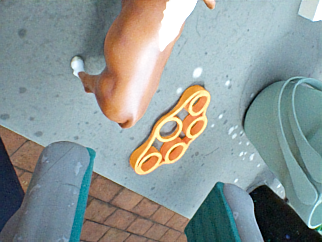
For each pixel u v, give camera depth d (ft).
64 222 0.220
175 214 7.168
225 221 0.309
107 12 0.793
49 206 0.226
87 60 0.826
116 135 1.027
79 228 0.225
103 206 5.429
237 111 1.416
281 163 1.251
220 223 0.312
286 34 1.347
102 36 0.817
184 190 1.479
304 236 1.739
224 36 1.109
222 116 1.361
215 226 0.322
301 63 1.561
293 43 1.419
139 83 0.669
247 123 1.427
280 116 1.286
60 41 0.756
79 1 0.736
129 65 0.650
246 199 0.337
